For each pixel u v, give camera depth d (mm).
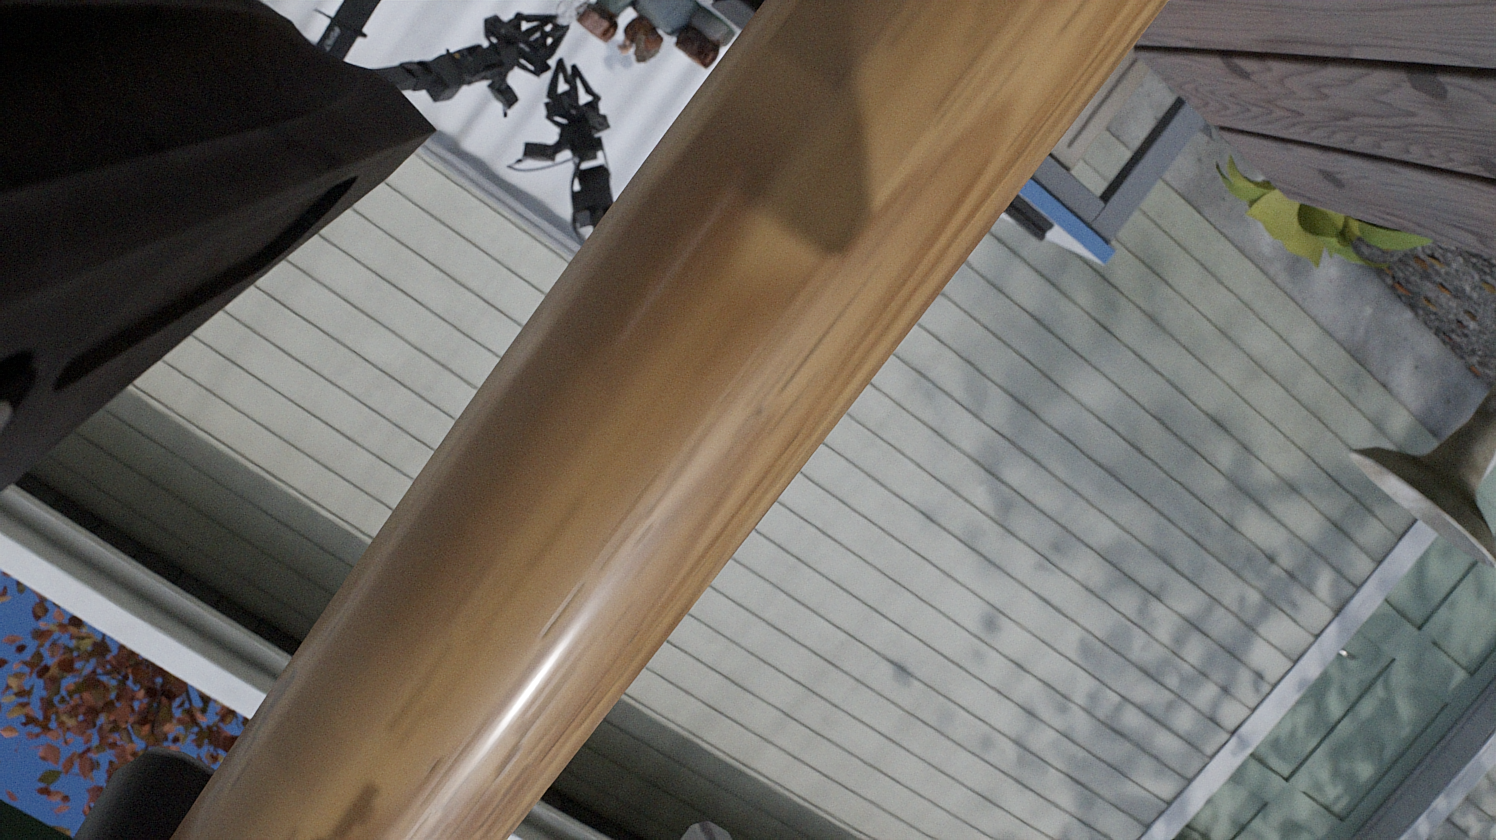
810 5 136
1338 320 4007
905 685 4200
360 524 3785
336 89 73
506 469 145
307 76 72
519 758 153
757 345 138
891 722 4239
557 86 2102
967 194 139
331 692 152
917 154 135
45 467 3594
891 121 133
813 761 4249
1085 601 4193
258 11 68
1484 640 4713
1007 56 133
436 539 148
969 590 4126
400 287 3584
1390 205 735
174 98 59
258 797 155
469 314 3632
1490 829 4804
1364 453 2781
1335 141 707
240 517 3725
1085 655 4261
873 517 3999
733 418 142
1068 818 4465
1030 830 4458
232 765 162
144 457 3628
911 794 4339
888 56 132
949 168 137
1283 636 4354
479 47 2063
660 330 139
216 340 3555
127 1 53
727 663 4089
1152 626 4264
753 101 137
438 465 153
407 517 153
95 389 57
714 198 138
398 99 81
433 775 150
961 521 4041
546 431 143
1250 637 4332
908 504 3998
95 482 3633
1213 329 3950
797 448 150
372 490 3757
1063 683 4285
